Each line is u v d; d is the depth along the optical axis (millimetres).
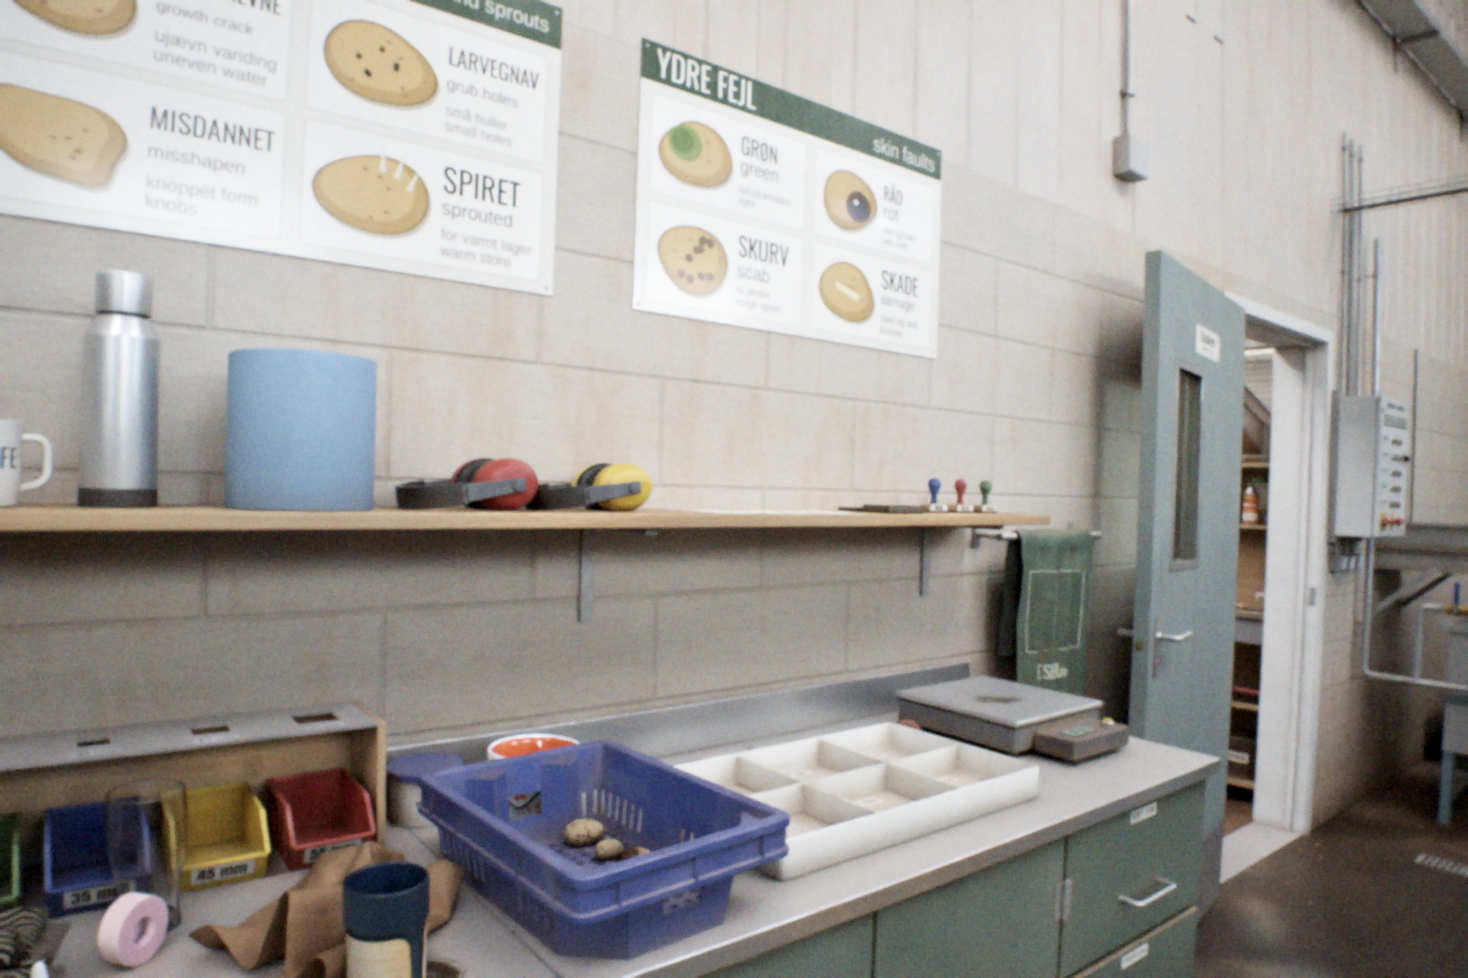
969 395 2242
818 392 1931
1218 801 3023
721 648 1793
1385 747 4364
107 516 965
